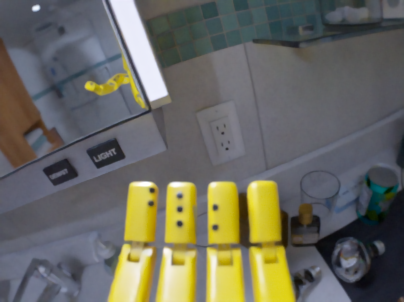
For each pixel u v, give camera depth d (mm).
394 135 450
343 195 391
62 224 408
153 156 369
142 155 211
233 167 415
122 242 432
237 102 349
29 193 206
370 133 422
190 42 288
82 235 419
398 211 327
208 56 303
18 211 369
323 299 267
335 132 426
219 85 329
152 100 186
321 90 367
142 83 177
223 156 388
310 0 278
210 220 94
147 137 203
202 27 279
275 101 361
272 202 94
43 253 413
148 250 90
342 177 460
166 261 83
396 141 465
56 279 355
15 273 440
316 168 434
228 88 334
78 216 404
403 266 244
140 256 88
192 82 318
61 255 425
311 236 332
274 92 352
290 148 421
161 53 289
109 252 332
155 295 363
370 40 328
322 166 436
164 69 300
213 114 343
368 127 428
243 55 311
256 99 354
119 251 402
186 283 75
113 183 380
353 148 432
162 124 243
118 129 193
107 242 349
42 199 367
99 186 378
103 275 428
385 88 395
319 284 290
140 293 72
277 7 279
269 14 283
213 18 276
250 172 430
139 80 176
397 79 389
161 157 373
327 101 382
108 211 411
